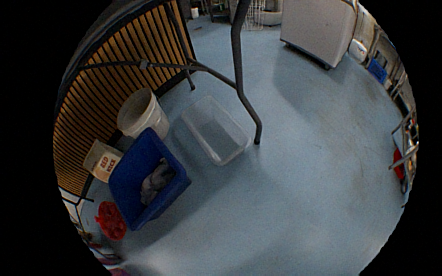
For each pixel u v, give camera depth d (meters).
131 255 0.393
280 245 0.459
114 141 0.740
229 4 1.106
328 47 0.693
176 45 0.687
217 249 0.473
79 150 0.429
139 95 0.639
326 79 0.868
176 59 0.782
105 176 0.507
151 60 0.633
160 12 0.405
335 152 0.622
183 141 0.720
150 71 0.685
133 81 0.628
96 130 0.546
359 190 0.499
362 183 0.511
